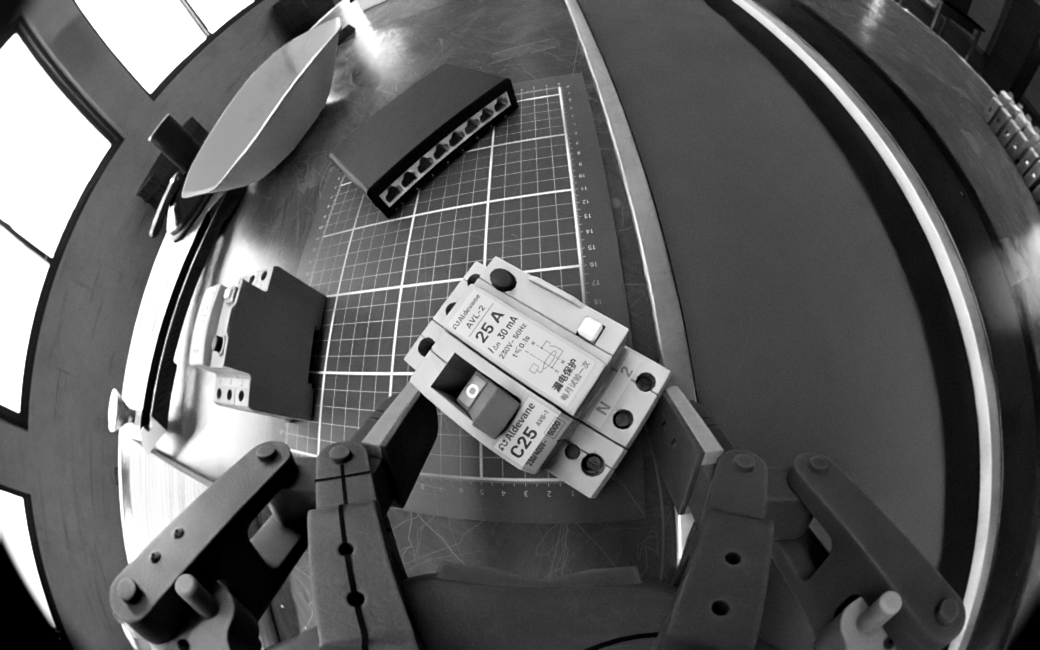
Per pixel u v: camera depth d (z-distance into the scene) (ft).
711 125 0.645
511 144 0.703
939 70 0.657
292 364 0.504
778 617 0.257
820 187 0.534
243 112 0.981
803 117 0.619
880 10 0.961
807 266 0.479
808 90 0.659
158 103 4.098
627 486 0.402
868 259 0.454
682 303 0.502
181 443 0.562
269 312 0.468
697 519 0.206
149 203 4.163
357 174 0.616
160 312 0.837
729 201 0.559
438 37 1.107
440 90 0.691
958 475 0.227
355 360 0.556
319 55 0.788
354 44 1.372
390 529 0.201
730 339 0.463
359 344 0.568
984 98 0.536
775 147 0.593
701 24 0.861
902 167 0.476
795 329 0.445
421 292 0.587
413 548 0.410
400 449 0.247
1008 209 0.348
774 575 0.296
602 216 0.583
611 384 0.318
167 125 0.821
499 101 0.716
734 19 0.867
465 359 0.283
